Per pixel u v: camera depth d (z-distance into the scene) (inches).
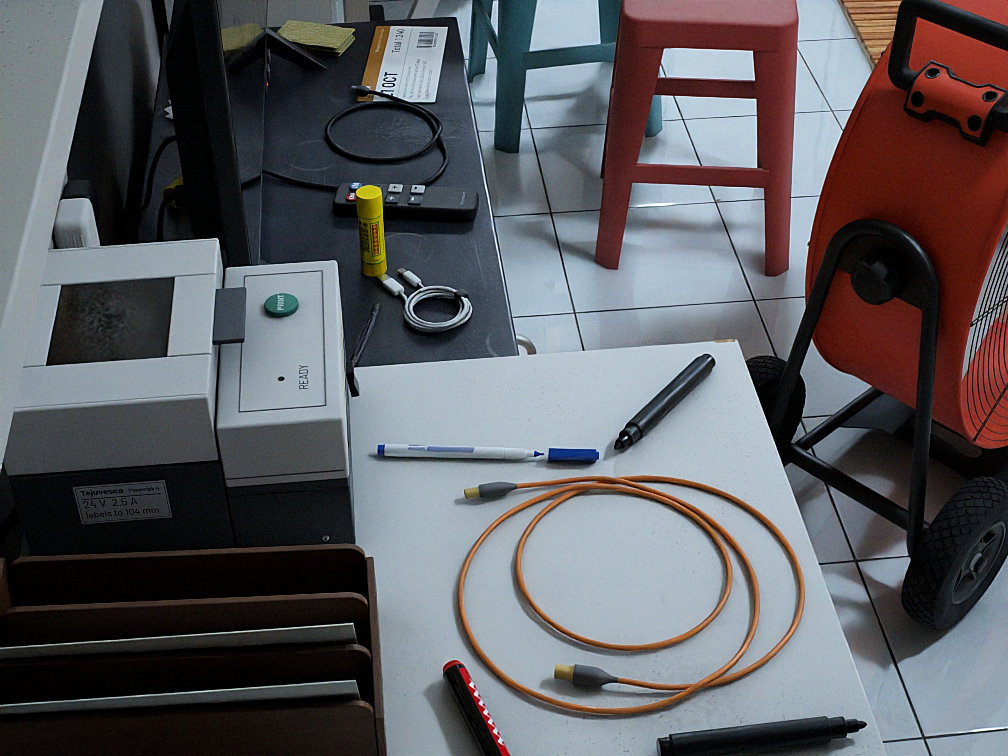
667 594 40.73
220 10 52.46
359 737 35.54
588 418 46.27
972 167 68.21
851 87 122.45
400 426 46.05
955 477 87.23
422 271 65.82
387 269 65.95
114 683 35.96
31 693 35.88
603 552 41.95
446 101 77.19
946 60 69.81
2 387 13.91
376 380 47.73
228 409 39.29
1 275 14.83
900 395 78.33
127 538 40.81
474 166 72.37
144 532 40.74
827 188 72.84
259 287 43.38
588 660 39.01
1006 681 75.76
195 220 60.58
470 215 68.52
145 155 81.40
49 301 41.23
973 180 68.17
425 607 40.44
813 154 114.52
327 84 78.67
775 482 44.04
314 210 69.57
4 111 17.31
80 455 38.83
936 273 69.32
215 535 41.08
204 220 60.62
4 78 17.92
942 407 75.36
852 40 128.74
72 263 42.60
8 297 14.56
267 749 35.47
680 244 105.46
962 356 70.94
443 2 134.73
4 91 17.67
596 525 42.75
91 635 37.26
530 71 124.78
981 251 68.22
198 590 39.03
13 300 14.59
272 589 39.29
